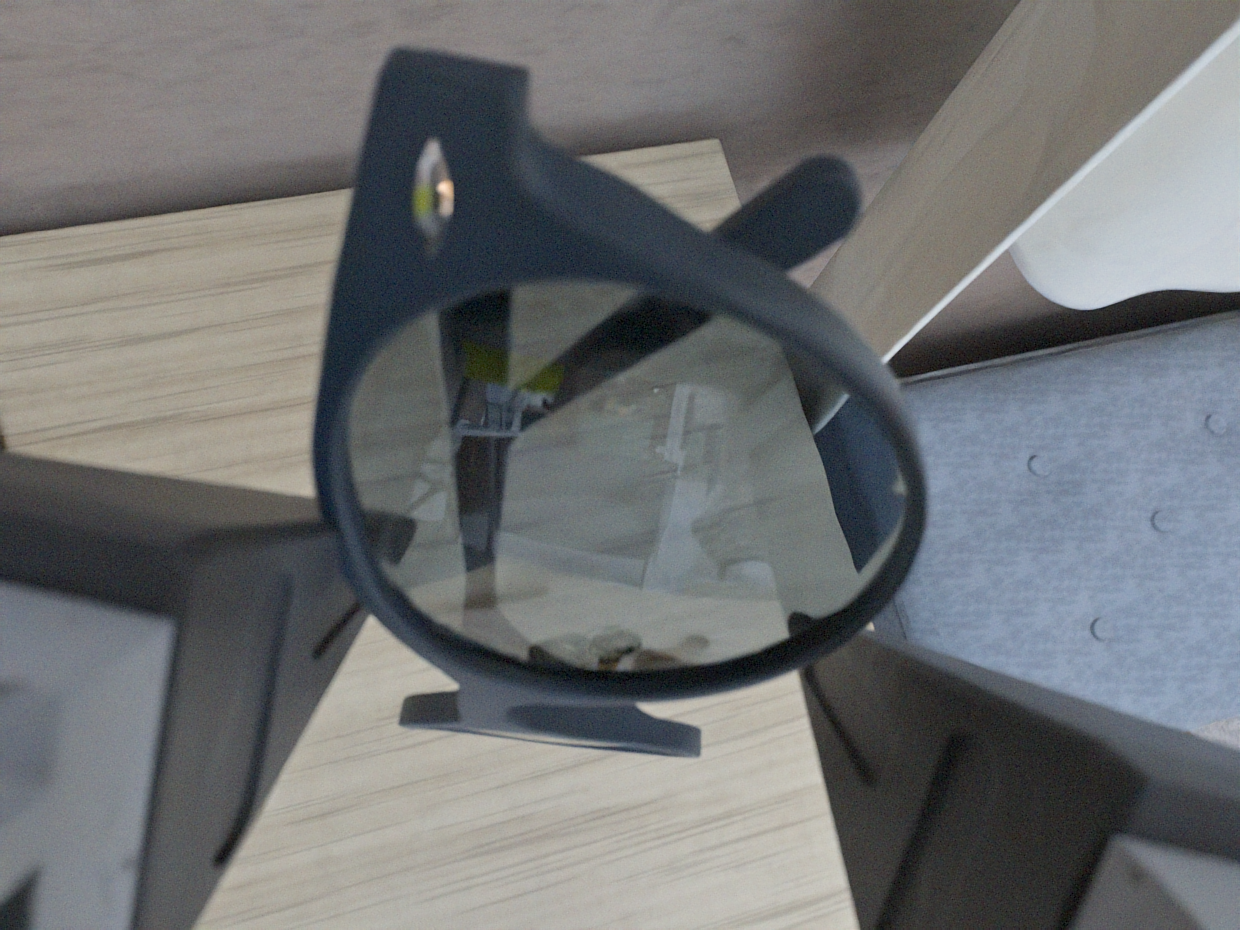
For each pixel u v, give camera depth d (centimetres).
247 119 28.5
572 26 27.9
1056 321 87.3
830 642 7.2
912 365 91.2
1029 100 18.0
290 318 29.0
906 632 64.7
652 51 30.2
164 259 29.0
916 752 6.2
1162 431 66.7
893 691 6.8
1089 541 63.1
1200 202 30.3
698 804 26.0
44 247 28.6
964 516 62.7
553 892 24.8
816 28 31.1
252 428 27.7
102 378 27.6
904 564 6.2
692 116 34.8
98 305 28.3
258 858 24.1
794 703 27.3
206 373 28.0
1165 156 30.3
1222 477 66.2
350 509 6.1
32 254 28.5
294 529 5.3
